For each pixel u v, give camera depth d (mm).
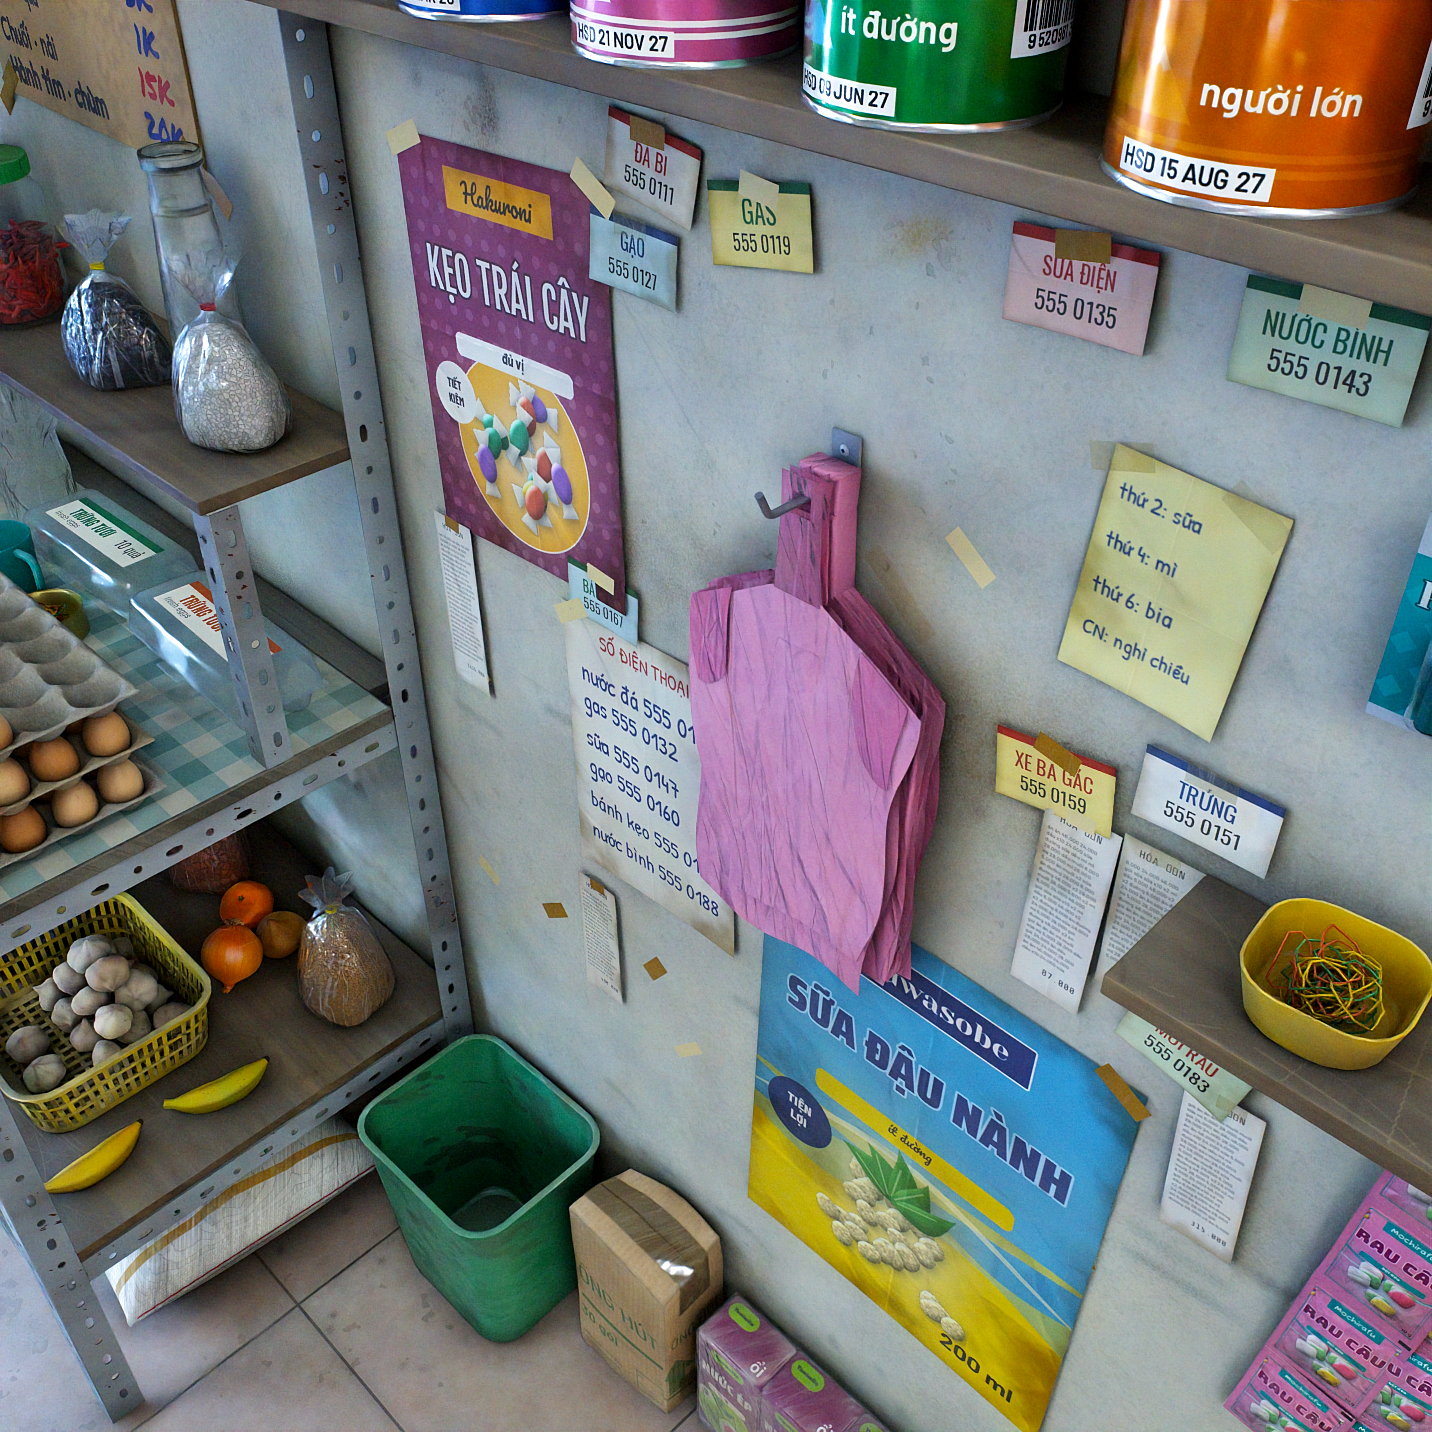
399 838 1757
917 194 799
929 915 1072
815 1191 1379
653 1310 1549
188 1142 1623
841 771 998
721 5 717
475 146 1063
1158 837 877
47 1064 1665
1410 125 532
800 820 1053
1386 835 762
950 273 806
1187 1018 767
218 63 1273
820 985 1217
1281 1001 760
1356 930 776
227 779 1395
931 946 1087
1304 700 762
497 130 1037
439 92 1066
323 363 1374
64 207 1655
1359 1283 901
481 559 1320
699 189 918
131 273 1601
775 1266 1521
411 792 1570
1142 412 757
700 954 1346
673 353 1004
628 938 1437
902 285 834
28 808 1281
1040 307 769
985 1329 1267
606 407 1080
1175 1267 1044
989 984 1056
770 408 958
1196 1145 964
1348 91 514
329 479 1471
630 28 727
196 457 1297
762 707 1032
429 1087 1754
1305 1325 954
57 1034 1744
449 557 1351
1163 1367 1107
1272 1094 741
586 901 1456
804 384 926
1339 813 777
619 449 1097
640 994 1471
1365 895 788
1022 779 932
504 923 1640
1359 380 662
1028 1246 1164
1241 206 543
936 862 1039
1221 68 522
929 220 801
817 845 1052
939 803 1009
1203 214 551
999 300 791
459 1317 1771
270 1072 1704
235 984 1816
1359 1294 907
